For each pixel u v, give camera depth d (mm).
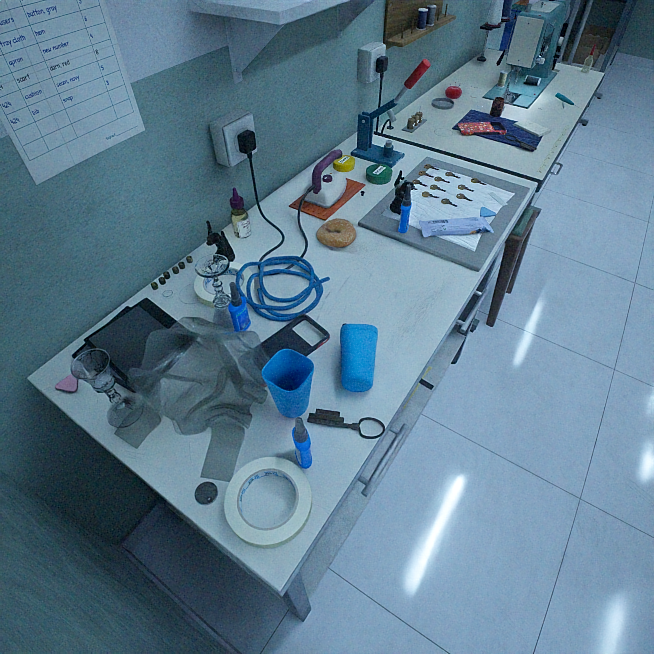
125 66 646
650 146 2959
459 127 1386
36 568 423
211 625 1121
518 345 1755
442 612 1137
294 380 663
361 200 1051
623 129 3140
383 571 1209
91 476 975
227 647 1021
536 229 2283
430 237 931
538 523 1288
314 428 644
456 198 1033
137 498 1172
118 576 768
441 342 762
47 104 575
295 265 891
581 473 1390
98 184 695
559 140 1357
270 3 645
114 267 794
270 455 616
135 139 717
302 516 541
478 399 1587
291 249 926
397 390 687
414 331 769
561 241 2214
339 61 1109
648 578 1173
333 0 693
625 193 2532
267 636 1105
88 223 710
